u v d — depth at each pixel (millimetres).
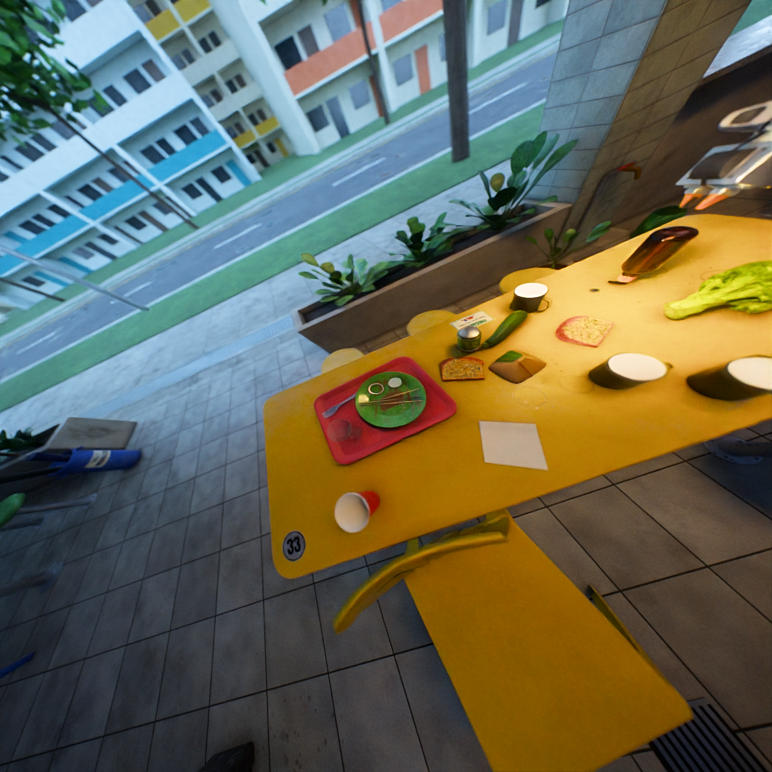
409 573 606
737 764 518
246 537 1220
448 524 442
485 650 501
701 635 625
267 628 957
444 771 633
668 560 717
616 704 415
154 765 830
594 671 442
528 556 564
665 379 463
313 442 663
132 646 1091
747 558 672
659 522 769
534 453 462
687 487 795
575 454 440
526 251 1519
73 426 1908
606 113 954
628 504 818
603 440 438
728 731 541
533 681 458
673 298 557
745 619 617
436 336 749
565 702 433
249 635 963
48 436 1952
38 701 1086
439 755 650
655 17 728
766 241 564
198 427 1927
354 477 560
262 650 920
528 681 460
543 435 477
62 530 1737
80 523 1716
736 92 1099
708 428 399
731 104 1145
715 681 582
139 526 1509
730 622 622
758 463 773
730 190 409
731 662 589
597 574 748
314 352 2005
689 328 505
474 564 588
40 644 1253
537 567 548
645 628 660
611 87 897
